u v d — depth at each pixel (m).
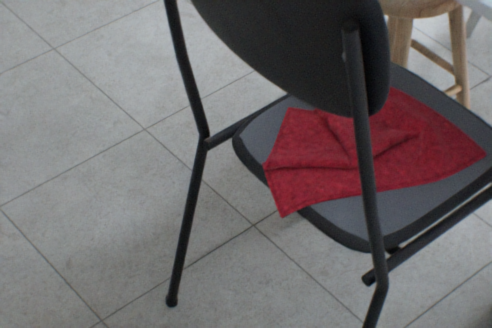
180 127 2.440
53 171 2.327
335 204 1.649
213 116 2.470
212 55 2.638
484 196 1.701
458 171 1.704
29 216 2.227
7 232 2.193
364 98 1.240
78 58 2.622
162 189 2.292
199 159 1.834
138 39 2.682
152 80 2.563
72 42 2.669
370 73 1.230
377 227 1.436
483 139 1.765
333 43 1.230
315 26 1.229
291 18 1.254
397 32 2.095
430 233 1.640
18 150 2.375
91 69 2.591
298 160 1.693
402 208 1.645
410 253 1.615
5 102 2.496
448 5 2.056
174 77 2.573
